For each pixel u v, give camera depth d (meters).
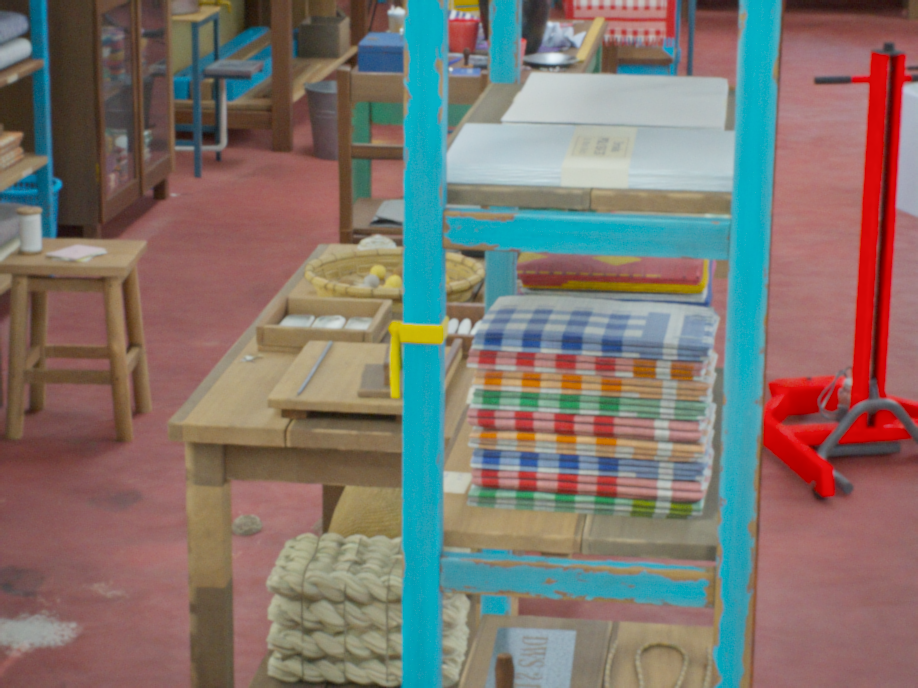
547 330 2.506
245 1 11.202
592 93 2.854
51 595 4.700
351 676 3.767
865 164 5.445
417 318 2.382
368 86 5.851
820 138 9.894
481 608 3.257
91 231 7.631
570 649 3.131
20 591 4.719
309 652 3.759
